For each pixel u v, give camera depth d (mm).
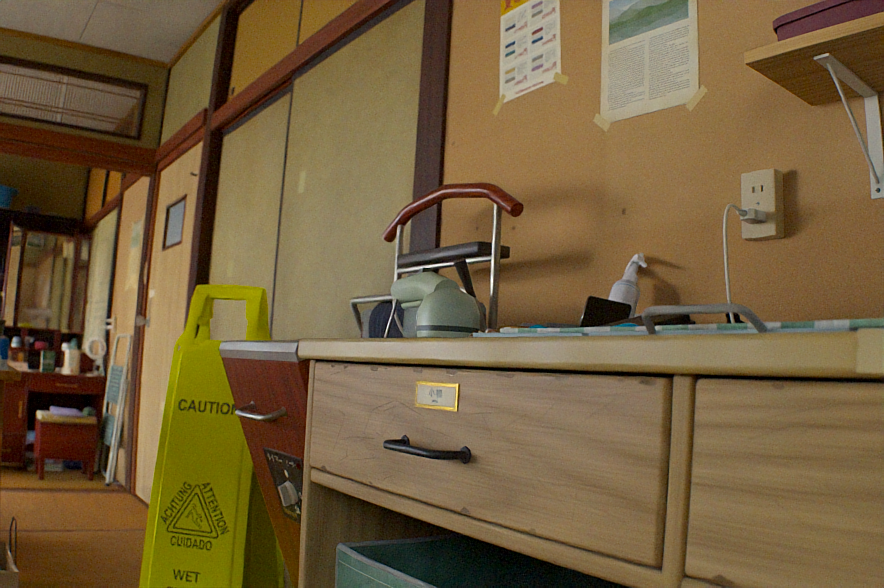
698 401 471
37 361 4229
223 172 3089
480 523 644
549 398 585
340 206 2073
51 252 4480
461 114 1620
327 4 2320
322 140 2221
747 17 1035
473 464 654
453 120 1643
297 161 2359
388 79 1929
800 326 453
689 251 1096
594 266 1255
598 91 1284
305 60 2358
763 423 430
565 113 1349
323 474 891
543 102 1402
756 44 1020
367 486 808
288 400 1097
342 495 946
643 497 498
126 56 3842
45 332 5446
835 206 904
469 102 1600
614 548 513
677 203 1122
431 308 784
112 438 3916
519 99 1462
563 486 562
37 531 2706
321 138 2228
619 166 1228
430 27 1743
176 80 3845
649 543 489
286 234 2365
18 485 3559
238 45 3152
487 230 1505
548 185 1369
